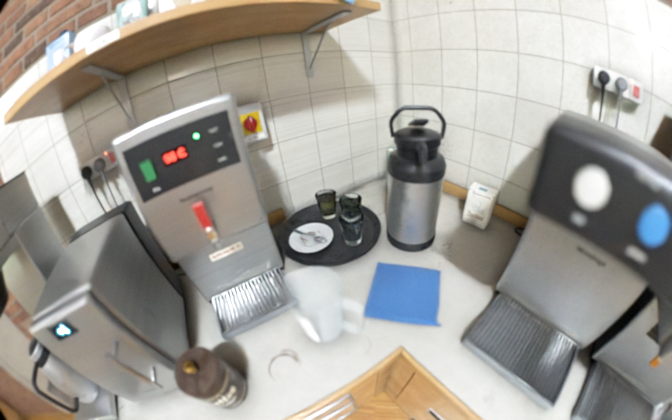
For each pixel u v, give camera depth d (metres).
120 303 0.233
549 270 0.318
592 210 0.127
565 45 0.276
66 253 0.233
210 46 0.461
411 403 0.610
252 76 0.579
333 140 0.850
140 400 0.243
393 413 0.833
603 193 0.110
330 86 0.739
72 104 0.255
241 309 0.520
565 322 0.286
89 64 0.163
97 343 0.167
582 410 0.121
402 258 0.632
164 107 0.467
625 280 0.155
